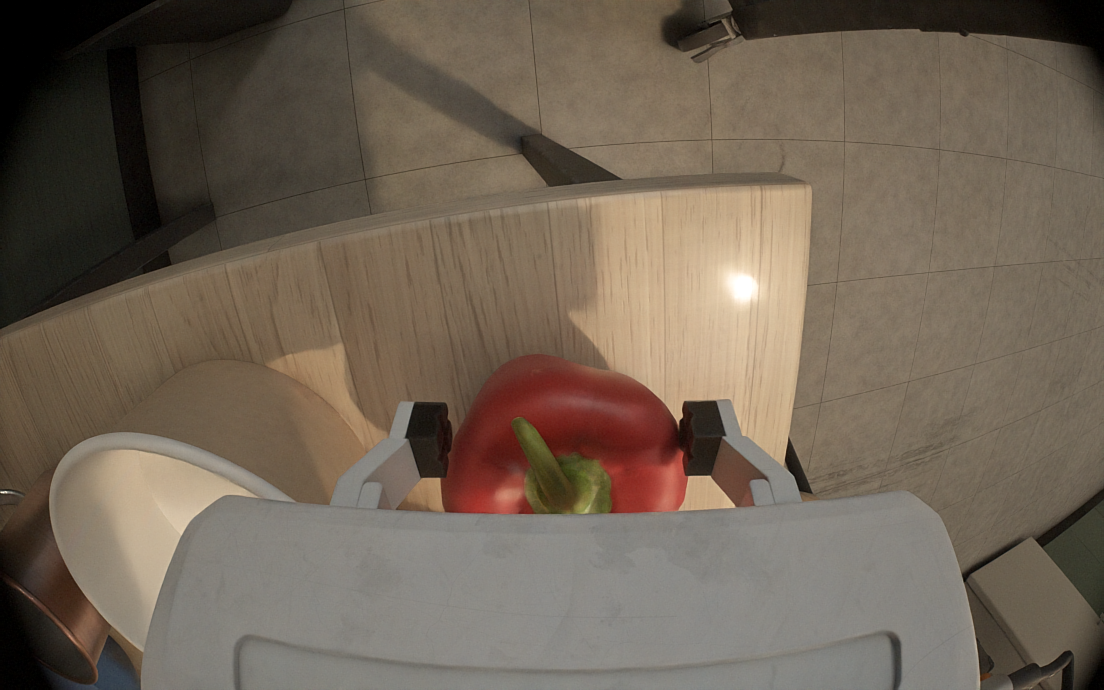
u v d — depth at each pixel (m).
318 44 0.718
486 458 0.162
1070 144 1.005
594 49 0.805
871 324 1.148
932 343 1.214
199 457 0.125
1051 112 0.951
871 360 1.196
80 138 0.514
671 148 0.904
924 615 0.093
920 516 0.114
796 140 0.925
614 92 0.844
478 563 0.110
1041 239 1.137
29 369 0.169
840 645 0.094
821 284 1.076
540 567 0.110
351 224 0.193
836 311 1.114
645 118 0.873
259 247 0.185
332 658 0.093
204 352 0.188
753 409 0.245
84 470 0.141
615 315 0.212
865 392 1.239
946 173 0.999
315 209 0.847
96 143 0.560
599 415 0.160
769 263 0.213
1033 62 0.878
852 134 0.932
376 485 0.135
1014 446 1.543
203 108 0.716
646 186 0.198
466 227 0.187
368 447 0.221
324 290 0.188
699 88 0.859
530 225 0.191
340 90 0.764
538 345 0.213
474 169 0.869
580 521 0.120
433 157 0.847
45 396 0.177
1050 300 1.253
